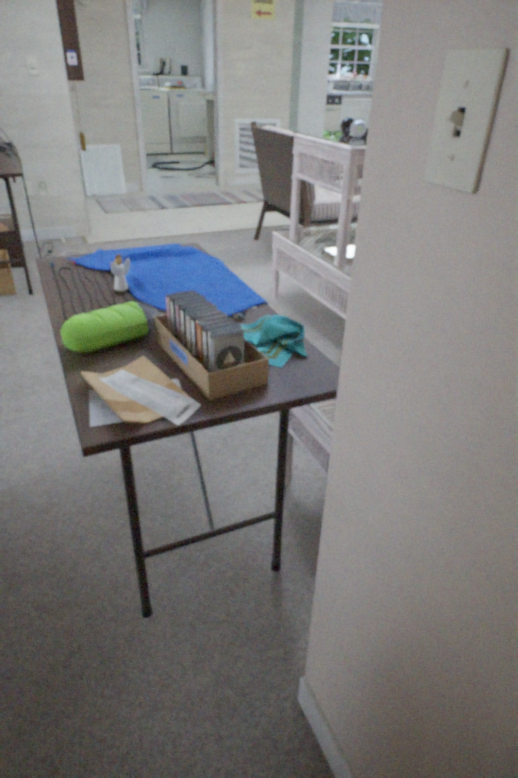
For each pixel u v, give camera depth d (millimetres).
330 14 6141
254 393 1049
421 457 635
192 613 1406
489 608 576
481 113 457
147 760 1111
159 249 1754
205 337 1048
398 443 674
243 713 1194
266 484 1845
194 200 5668
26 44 3682
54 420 2148
